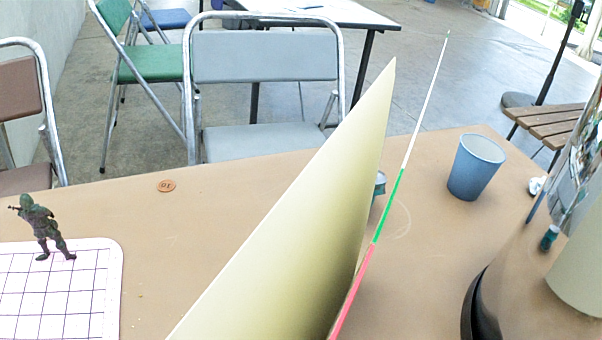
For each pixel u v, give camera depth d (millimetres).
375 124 209
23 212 268
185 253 355
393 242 407
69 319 269
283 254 113
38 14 1561
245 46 899
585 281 177
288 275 125
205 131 1003
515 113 1535
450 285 363
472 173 454
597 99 196
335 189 156
